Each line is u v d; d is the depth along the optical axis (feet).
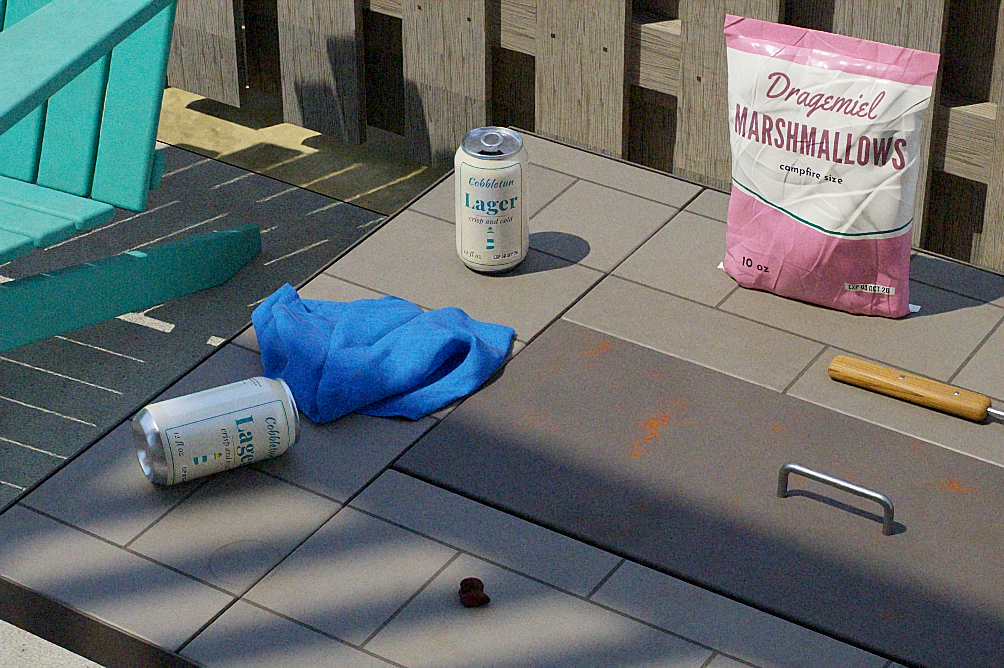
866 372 6.713
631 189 7.664
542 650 5.828
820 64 6.742
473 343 6.745
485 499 6.321
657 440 6.529
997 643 5.832
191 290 10.753
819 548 6.139
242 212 11.555
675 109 10.925
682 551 6.132
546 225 7.482
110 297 10.162
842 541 6.163
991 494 6.324
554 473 6.408
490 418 6.618
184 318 10.786
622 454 6.477
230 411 6.314
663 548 6.142
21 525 6.243
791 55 6.762
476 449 6.499
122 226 11.451
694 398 6.693
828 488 6.348
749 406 6.660
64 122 10.213
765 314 7.057
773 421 6.600
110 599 5.994
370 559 6.121
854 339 6.946
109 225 11.460
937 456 6.464
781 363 6.846
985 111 9.965
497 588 6.023
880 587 6.010
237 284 11.020
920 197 10.202
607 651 5.824
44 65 8.790
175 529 6.226
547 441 6.528
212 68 12.125
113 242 11.331
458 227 7.204
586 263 7.296
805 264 6.966
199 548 6.161
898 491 6.336
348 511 6.286
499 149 7.076
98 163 10.167
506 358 6.874
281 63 11.850
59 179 10.253
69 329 9.940
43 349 10.584
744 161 6.943
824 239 6.892
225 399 6.332
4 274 11.100
